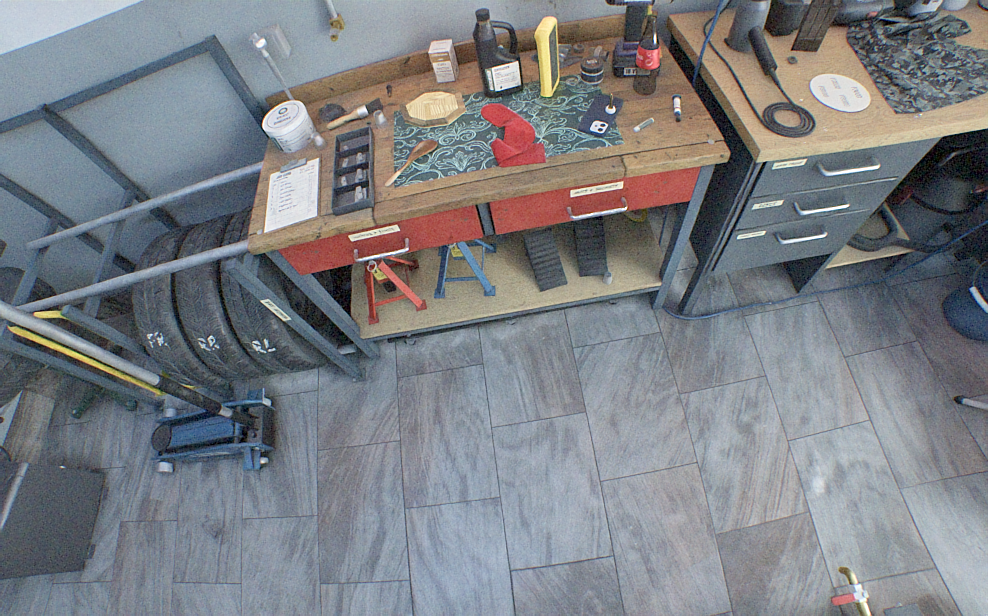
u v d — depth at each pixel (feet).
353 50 3.922
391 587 4.723
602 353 5.554
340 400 5.852
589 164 3.322
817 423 4.692
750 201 3.557
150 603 4.966
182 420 5.873
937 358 4.703
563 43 4.035
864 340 4.986
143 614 4.912
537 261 5.276
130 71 3.555
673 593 4.232
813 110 3.040
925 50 3.042
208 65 3.757
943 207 4.583
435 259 5.719
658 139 3.334
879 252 4.857
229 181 4.257
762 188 3.413
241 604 4.837
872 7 3.253
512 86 3.745
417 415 5.596
